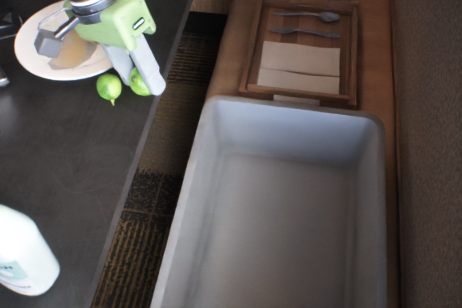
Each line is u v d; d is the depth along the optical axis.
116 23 0.568
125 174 0.794
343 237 1.056
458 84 0.767
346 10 1.455
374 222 0.933
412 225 0.958
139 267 1.499
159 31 0.992
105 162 0.808
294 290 0.990
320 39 1.406
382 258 0.879
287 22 1.450
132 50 0.597
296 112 1.090
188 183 0.977
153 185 1.668
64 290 0.683
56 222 0.745
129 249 1.534
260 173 1.154
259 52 1.377
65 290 0.683
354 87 1.251
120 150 0.821
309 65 1.339
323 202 1.106
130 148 0.823
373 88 1.312
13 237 0.587
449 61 0.829
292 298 0.980
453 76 0.797
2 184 0.785
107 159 0.811
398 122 1.241
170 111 1.857
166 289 0.858
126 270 1.494
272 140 1.160
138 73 0.673
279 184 1.135
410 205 0.995
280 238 1.057
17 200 0.768
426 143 0.917
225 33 1.457
